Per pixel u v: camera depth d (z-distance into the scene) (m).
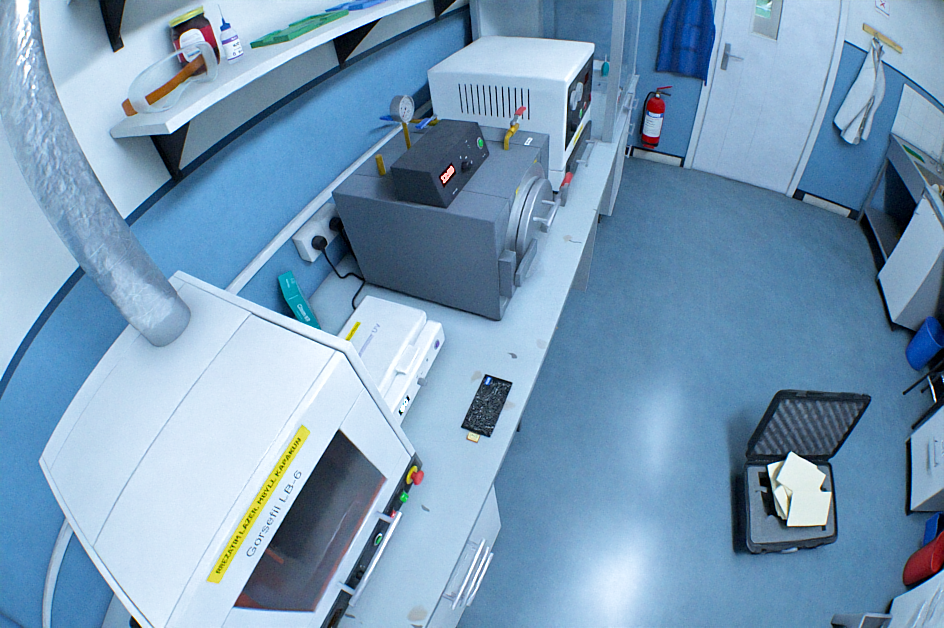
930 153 1.649
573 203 1.334
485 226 0.797
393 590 0.640
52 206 0.277
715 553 1.290
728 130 2.631
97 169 0.495
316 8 0.826
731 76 2.325
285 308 1.068
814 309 1.999
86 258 0.338
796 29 1.814
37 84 0.195
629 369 1.903
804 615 0.990
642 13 2.292
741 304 2.087
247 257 0.898
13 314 0.379
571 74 1.036
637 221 2.619
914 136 1.689
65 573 0.424
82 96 0.413
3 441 0.339
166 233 0.675
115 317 0.601
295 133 0.924
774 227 2.498
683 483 1.508
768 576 1.167
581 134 1.502
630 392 1.822
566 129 1.128
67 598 0.395
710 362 1.873
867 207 2.317
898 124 1.742
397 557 0.682
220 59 0.643
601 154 1.540
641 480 1.546
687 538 1.354
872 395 1.571
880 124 1.864
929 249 1.385
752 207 2.658
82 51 0.370
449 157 0.815
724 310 2.073
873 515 1.165
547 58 1.135
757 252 2.347
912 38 1.139
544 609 1.255
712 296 2.146
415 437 0.848
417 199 0.831
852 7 1.400
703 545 1.322
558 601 1.270
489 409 0.876
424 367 0.915
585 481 1.576
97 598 0.501
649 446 1.639
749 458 1.403
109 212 0.350
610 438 1.687
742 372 1.810
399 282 1.078
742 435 1.600
